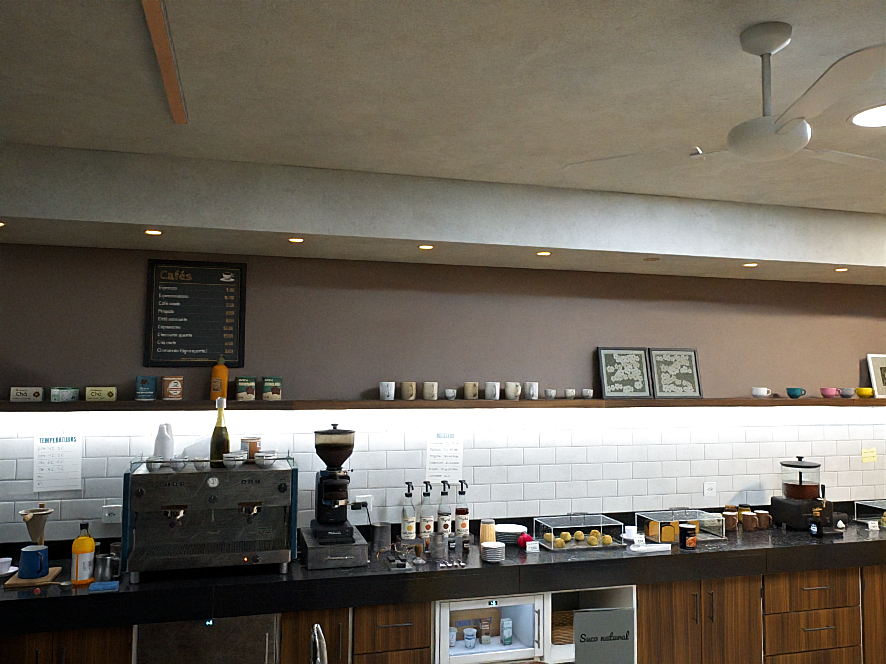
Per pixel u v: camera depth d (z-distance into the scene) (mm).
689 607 3717
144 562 3078
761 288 4681
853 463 4797
